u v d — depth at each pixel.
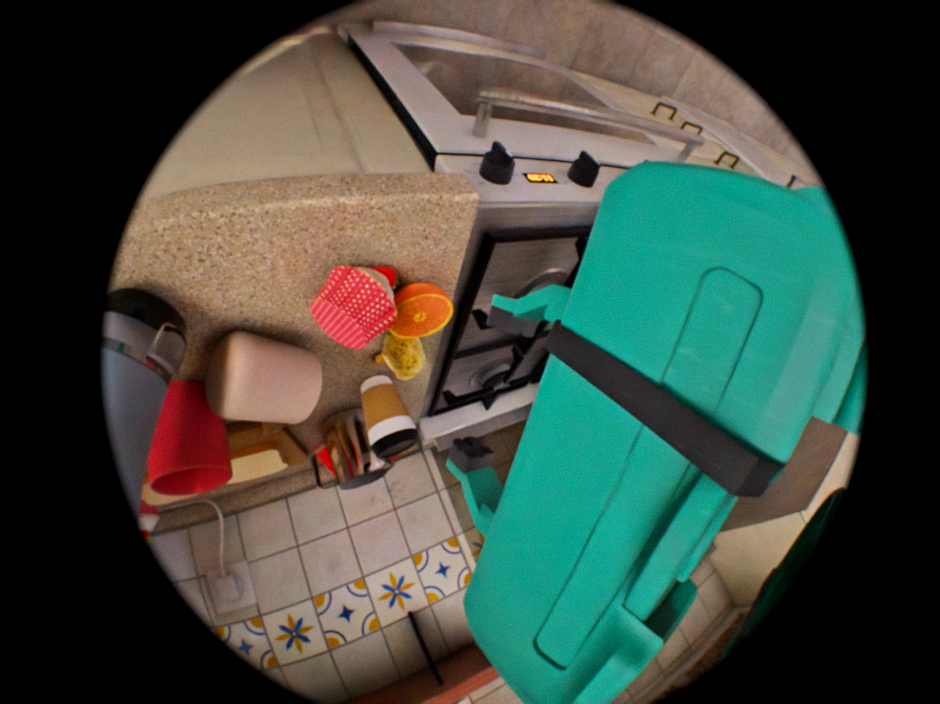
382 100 0.442
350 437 0.492
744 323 0.075
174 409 0.286
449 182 0.286
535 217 0.361
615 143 0.538
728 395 0.075
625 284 0.096
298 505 0.638
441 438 0.733
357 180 0.254
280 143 0.326
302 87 0.417
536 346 0.678
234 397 0.254
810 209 0.062
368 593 0.593
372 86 0.465
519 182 0.369
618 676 0.079
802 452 0.937
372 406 0.444
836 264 0.058
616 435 0.097
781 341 0.067
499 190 0.347
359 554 0.623
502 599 0.127
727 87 1.326
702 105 1.395
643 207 0.092
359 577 0.602
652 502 0.090
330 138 0.359
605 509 0.100
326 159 0.333
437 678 0.448
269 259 0.248
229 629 0.482
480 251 0.370
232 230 0.214
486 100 0.356
